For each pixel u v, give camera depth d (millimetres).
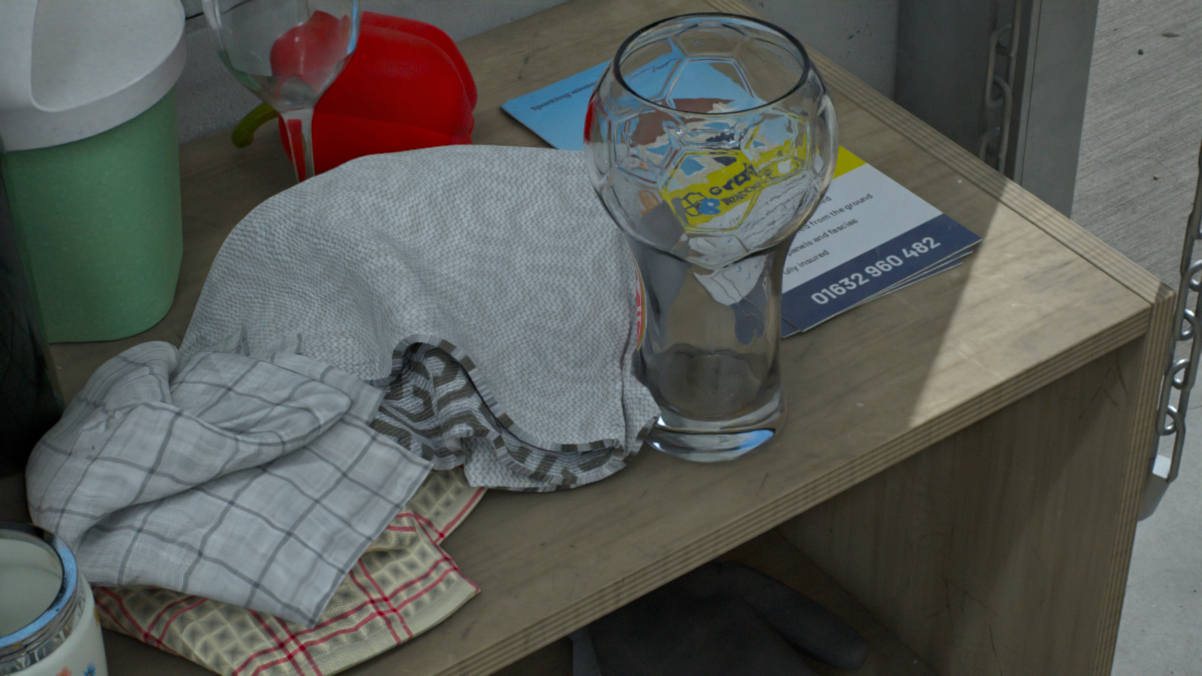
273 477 759
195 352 879
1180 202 2025
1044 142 1222
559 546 806
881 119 1017
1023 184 1231
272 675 743
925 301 913
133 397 768
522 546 807
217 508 741
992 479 1052
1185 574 1660
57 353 898
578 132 1007
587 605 790
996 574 1080
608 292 864
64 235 860
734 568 1162
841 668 1124
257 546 736
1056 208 1261
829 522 1196
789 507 832
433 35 965
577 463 826
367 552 779
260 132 1019
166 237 895
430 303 809
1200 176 1012
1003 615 1089
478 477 813
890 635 1183
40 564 718
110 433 740
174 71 852
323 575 738
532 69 1056
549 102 1027
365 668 762
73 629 691
